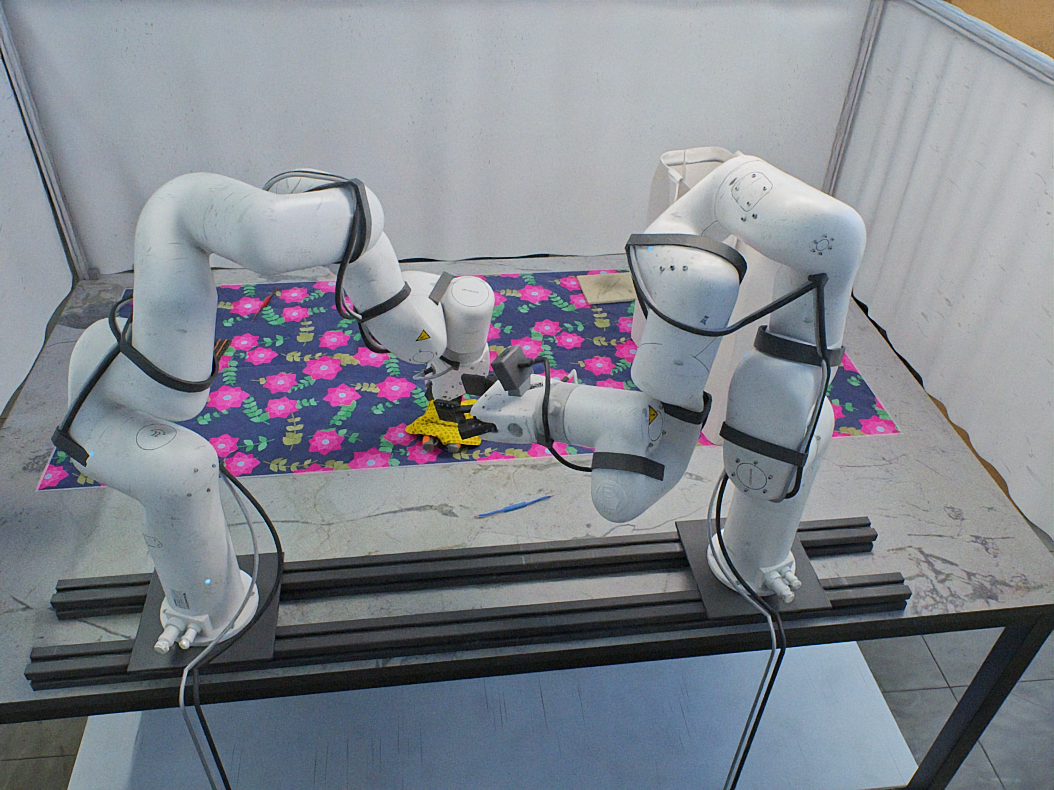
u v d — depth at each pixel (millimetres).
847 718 1828
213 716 1785
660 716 1817
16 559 1278
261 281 1903
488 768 1717
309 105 1751
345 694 1834
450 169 1863
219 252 916
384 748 1743
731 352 1399
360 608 1230
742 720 1816
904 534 1375
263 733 1759
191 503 986
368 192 984
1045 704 2130
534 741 1765
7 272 1570
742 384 967
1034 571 1323
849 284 940
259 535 1330
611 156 1892
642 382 945
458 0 1655
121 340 917
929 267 1645
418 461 1469
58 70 1637
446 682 1864
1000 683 1427
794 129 1915
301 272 1938
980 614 1269
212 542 1050
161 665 1096
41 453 1456
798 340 971
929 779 1637
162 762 1705
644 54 1765
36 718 1144
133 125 1723
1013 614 1281
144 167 1778
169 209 919
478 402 1106
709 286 876
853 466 1495
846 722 1820
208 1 1598
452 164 1856
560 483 1440
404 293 1122
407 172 1870
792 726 1809
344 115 1766
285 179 1008
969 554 1346
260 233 873
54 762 1935
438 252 1990
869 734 1801
